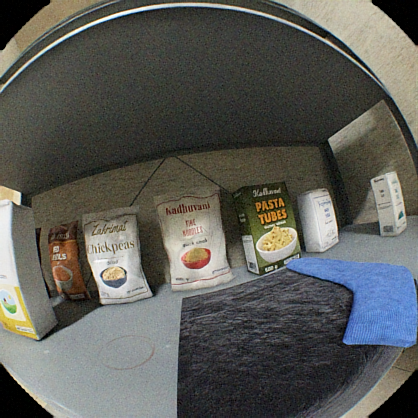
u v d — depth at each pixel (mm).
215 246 309
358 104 256
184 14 85
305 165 517
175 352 112
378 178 211
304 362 62
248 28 113
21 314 64
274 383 53
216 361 91
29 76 55
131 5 125
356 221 459
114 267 258
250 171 477
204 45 140
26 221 127
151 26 92
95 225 268
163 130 325
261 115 332
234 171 469
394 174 188
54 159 261
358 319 68
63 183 364
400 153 221
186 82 207
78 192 390
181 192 346
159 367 88
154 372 81
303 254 347
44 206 359
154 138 346
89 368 64
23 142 150
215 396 52
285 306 153
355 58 200
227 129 376
